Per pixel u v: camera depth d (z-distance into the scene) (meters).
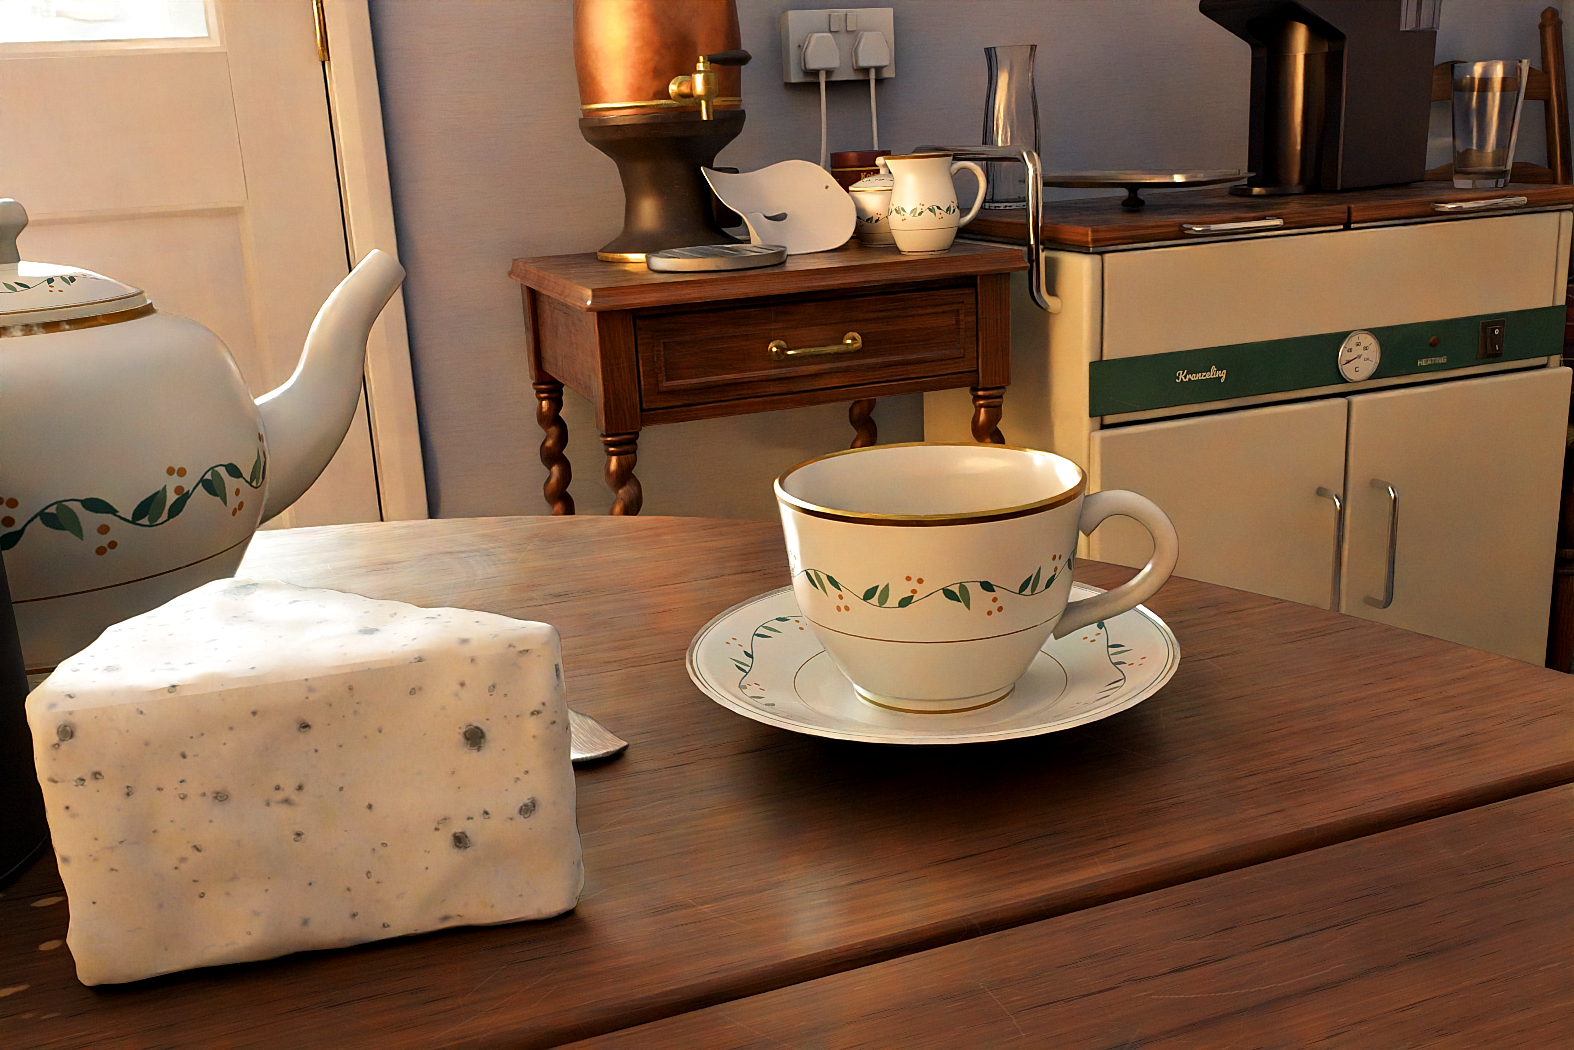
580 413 1.925
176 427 0.451
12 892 0.353
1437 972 0.291
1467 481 1.808
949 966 0.302
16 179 1.639
